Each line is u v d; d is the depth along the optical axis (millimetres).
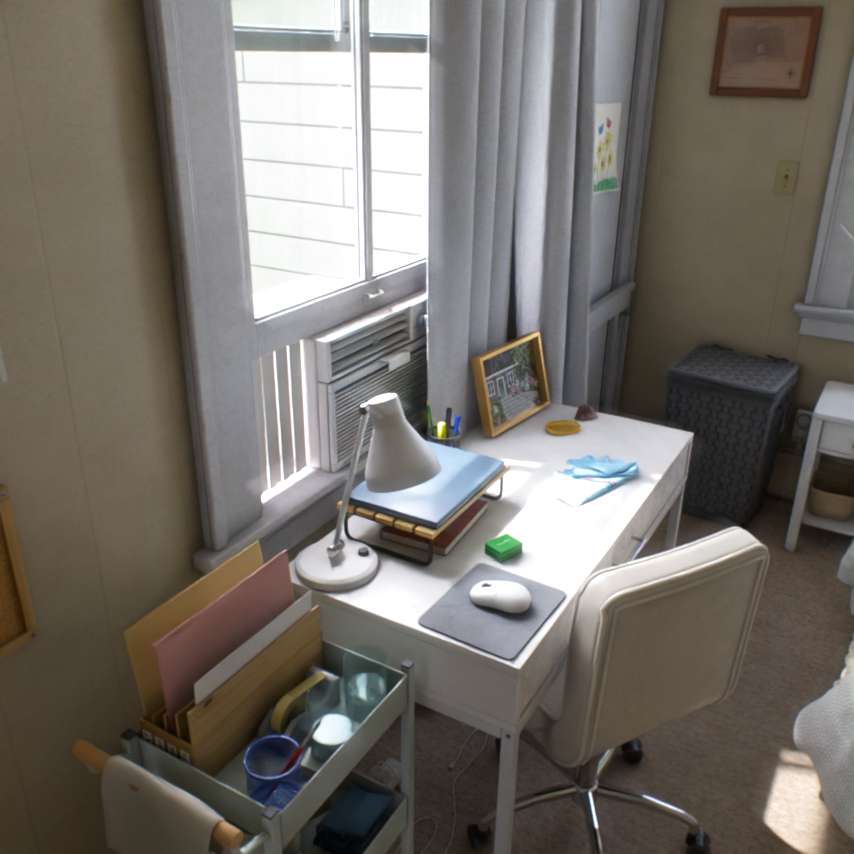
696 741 2277
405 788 1520
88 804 1477
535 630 1458
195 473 1531
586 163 2280
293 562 1651
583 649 1512
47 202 1157
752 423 3095
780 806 2083
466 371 2149
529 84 2197
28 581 1266
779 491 3534
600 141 2943
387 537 1729
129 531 1421
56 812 1416
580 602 1494
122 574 1429
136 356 1352
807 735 1983
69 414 1265
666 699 1652
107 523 1376
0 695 1267
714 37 3083
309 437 1876
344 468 1905
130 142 1254
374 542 1721
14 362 1167
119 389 1337
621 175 3220
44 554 1280
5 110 1078
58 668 1352
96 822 1505
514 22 1968
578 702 1560
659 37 3153
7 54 1064
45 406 1225
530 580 1597
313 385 1815
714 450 3230
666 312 3531
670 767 2193
